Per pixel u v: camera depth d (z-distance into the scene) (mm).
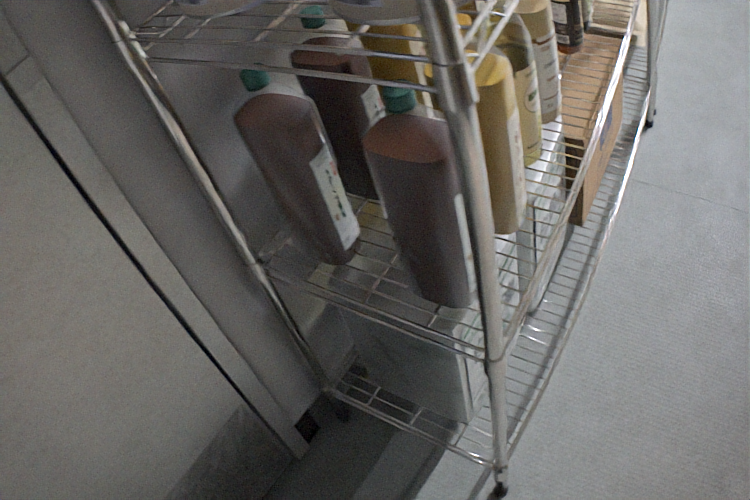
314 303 1146
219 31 813
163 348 895
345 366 1232
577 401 1076
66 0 637
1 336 690
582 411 1056
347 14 485
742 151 1243
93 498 862
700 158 1304
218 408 1026
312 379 1215
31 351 727
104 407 837
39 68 631
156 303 863
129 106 741
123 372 848
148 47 697
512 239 885
